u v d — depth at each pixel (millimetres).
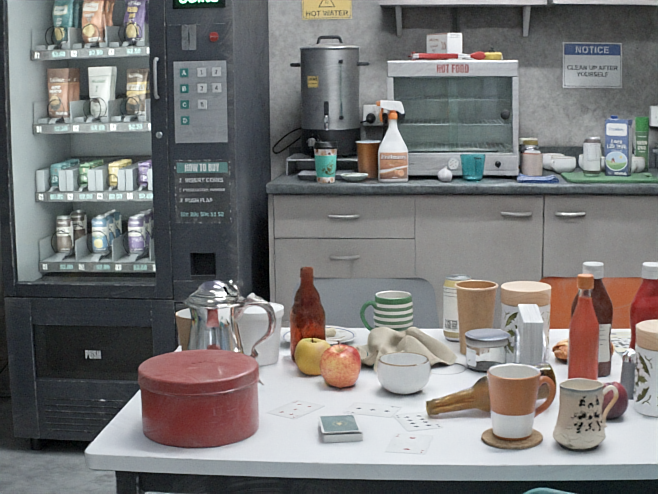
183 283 3711
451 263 3832
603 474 1607
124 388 3788
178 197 3669
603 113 4266
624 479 1605
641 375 1823
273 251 3889
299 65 4112
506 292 2162
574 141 4294
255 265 4029
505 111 3844
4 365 4681
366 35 4319
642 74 4227
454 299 2327
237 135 3668
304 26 4338
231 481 1719
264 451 1699
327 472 1650
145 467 1680
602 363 2046
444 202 3804
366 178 3981
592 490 1661
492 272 3821
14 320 3796
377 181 3877
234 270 3686
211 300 1963
